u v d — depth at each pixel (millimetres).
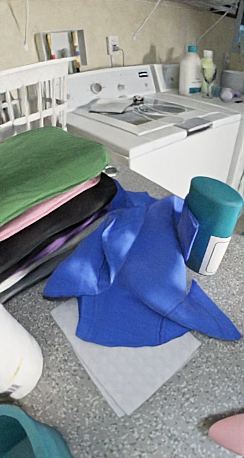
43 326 247
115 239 286
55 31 803
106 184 319
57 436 144
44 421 169
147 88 1145
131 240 289
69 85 903
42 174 253
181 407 176
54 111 505
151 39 1188
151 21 1105
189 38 1347
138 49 1186
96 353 218
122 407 176
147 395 184
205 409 172
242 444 131
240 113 890
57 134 357
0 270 214
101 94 1005
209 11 1297
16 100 705
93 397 189
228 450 144
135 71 1071
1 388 147
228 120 822
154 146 635
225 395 179
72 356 221
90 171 255
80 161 268
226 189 217
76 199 289
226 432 138
